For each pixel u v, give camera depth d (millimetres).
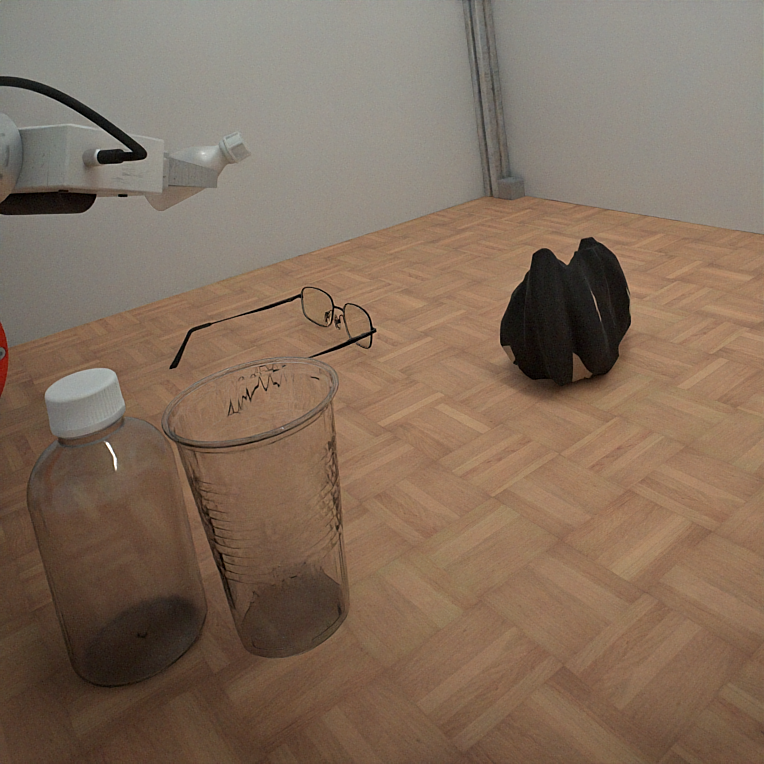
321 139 957
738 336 596
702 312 648
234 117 882
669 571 362
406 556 393
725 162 843
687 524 393
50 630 366
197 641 350
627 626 333
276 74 913
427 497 441
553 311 519
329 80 959
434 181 1075
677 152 890
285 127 924
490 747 283
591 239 580
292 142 931
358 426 528
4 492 491
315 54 944
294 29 924
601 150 981
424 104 1056
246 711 310
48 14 752
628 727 285
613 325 549
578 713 293
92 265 792
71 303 781
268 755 289
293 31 924
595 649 323
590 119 985
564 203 1046
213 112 866
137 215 819
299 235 945
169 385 624
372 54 997
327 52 955
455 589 367
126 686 328
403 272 840
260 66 899
